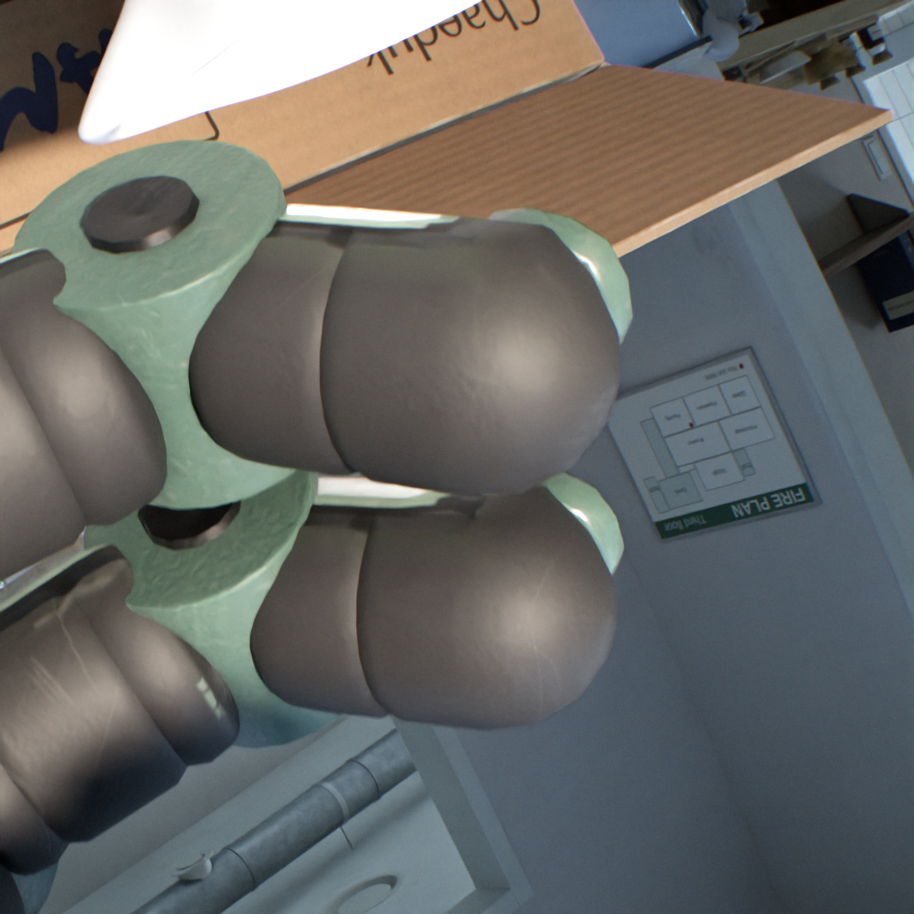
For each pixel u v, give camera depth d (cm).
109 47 19.9
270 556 7.2
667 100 44.4
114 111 19.8
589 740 313.4
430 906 480.8
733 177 38.0
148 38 19.2
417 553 6.9
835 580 278.8
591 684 314.8
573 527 6.9
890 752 287.8
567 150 41.8
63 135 40.2
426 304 5.9
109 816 7.8
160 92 19.4
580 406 6.0
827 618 285.1
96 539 7.7
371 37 23.0
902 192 385.0
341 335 6.1
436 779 302.8
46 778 7.5
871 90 490.6
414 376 5.9
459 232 6.0
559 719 310.2
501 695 6.9
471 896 307.8
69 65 40.4
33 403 6.4
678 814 323.5
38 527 6.7
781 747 312.5
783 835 324.6
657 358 287.1
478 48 46.5
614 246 35.4
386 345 6.0
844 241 369.3
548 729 308.7
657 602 321.7
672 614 319.9
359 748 716.4
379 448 6.2
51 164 40.0
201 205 6.5
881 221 367.5
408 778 628.0
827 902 322.8
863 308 369.9
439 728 295.6
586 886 310.4
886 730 286.0
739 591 300.8
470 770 298.2
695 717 327.9
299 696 7.5
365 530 7.1
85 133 20.3
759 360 267.3
